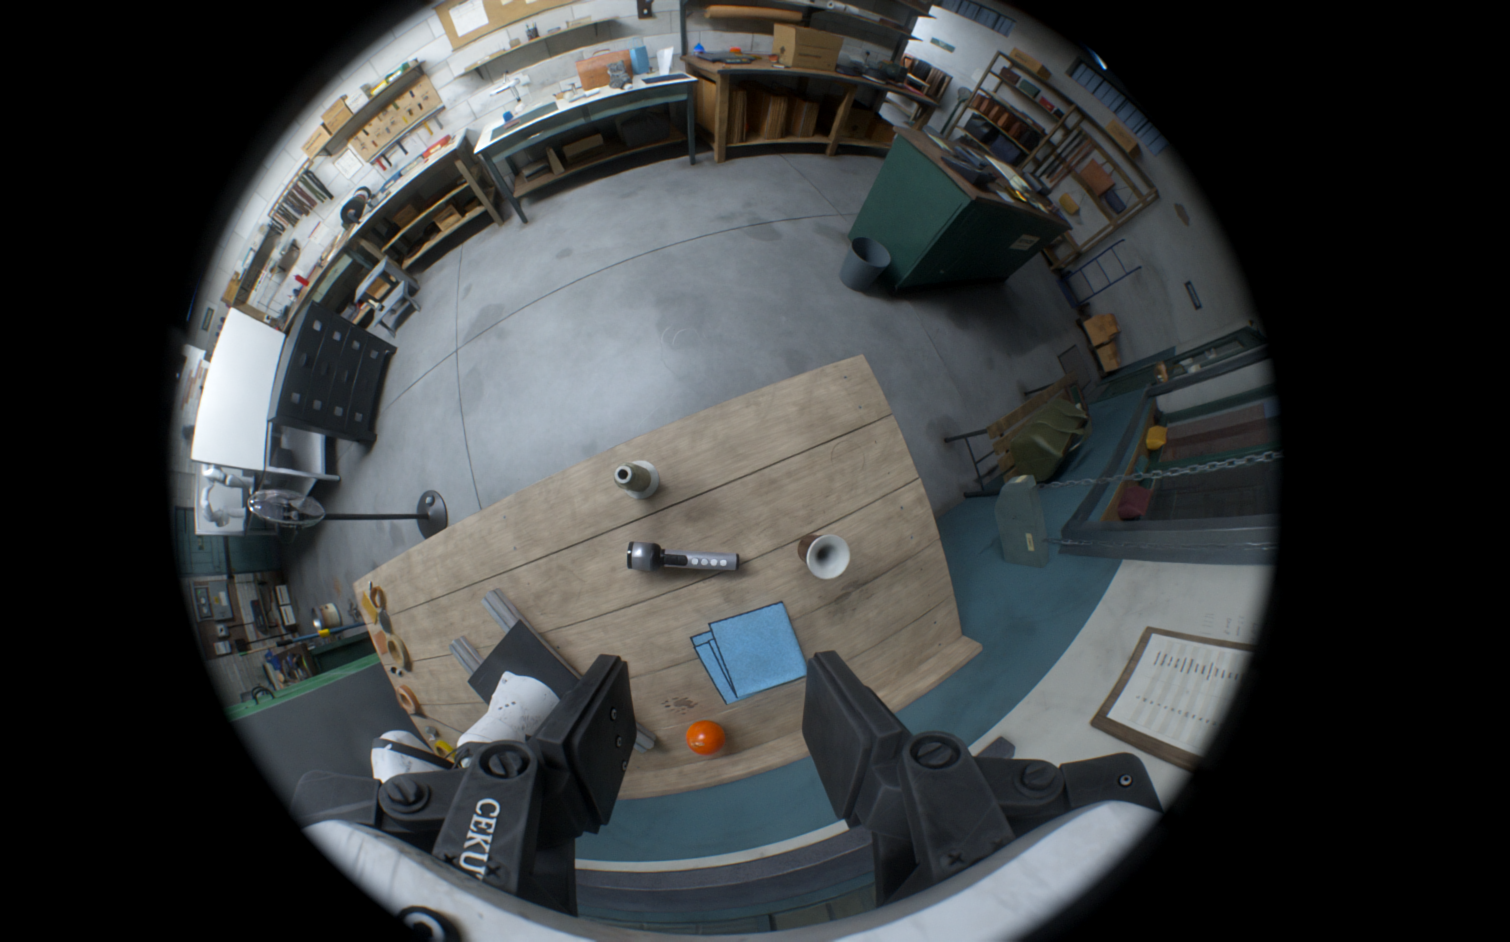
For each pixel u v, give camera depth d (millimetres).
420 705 461
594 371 1464
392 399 1399
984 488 1438
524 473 1397
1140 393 810
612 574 544
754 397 589
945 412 1519
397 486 1343
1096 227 991
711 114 1365
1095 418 1131
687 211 1606
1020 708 274
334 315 758
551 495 555
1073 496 727
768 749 487
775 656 534
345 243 633
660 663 529
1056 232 900
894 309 1577
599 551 548
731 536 560
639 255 1556
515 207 1382
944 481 1476
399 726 432
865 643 546
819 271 1581
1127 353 1389
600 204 1603
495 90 467
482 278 1514
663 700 519
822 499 573
